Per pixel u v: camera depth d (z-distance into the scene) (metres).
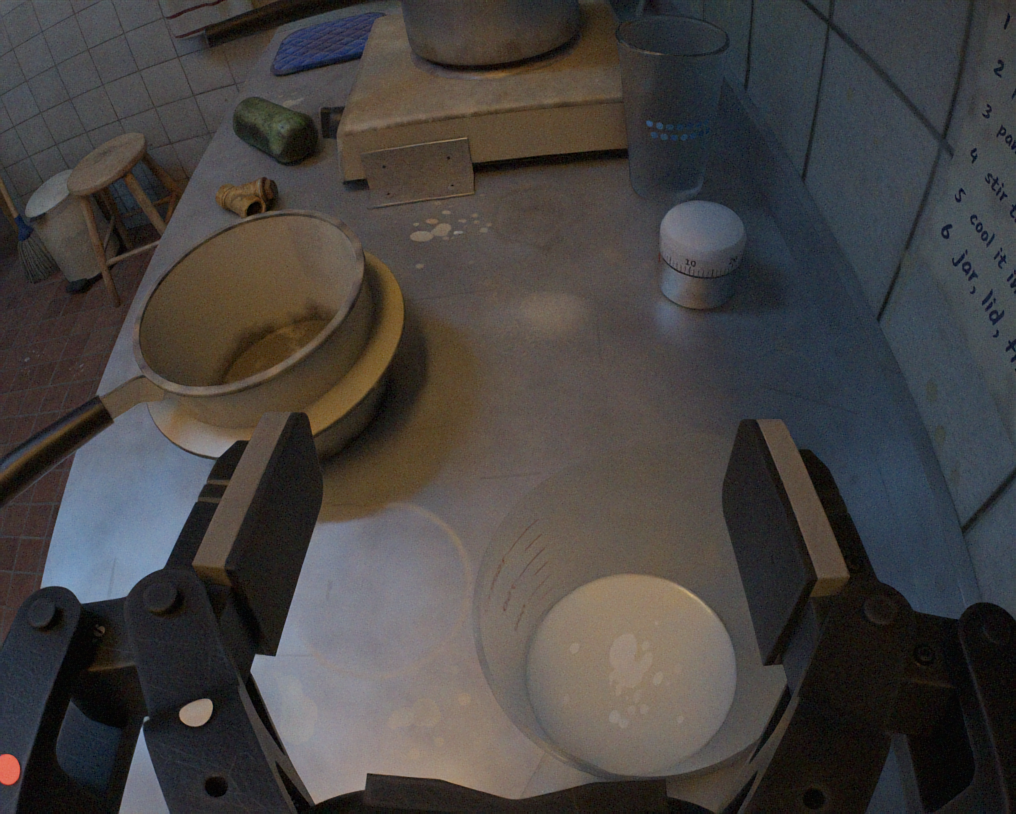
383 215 0.582
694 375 0.440
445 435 0.433
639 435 0.417
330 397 0.379
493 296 0.504
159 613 0.073
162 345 0.405
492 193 0.583
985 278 0.259
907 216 0.331
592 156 0.603
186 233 0.613
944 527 0.300
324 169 0.644
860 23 0.325
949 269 0.292
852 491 0.374
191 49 1.670
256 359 0.489
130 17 1.530
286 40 0.875
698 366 0.444
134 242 2.144
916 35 0.268
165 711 0.062
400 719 0.327
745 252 0.505
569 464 0.410
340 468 0.427
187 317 0.434
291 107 0.746
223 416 0.362
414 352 0.479
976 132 0.239
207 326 0.454
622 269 0.507
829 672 0.067
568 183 0.580
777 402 0.419
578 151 0.582
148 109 1.818
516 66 0.576
